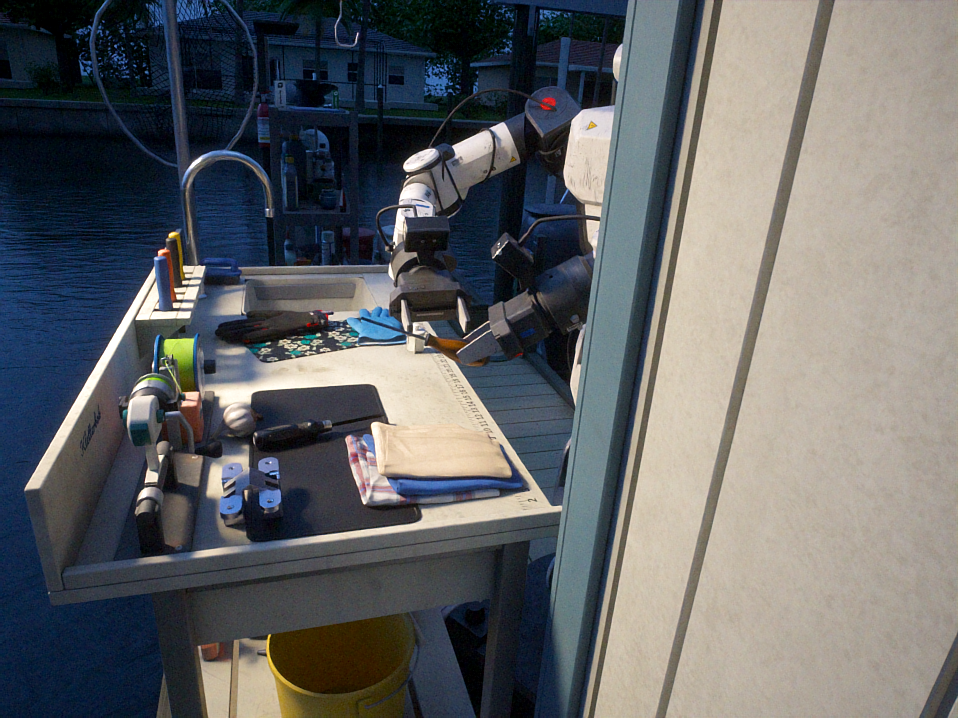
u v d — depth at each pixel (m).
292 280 1.858
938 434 0.340
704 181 0.515
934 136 0.333
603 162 1.184
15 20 29.829
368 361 1.331
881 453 0.374
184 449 0.953
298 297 1.875
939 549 0.343
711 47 0.505
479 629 1.589
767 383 0.460
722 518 0.516
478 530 0.825
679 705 0.587
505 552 0.893
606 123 1.178
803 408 0.429
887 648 0.376
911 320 0.352
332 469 0.946
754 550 0.482
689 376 0.548
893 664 0.373
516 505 0.895
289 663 1.202
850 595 0.400
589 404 0.693
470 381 3.471
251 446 0.991
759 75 0.451
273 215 1.620
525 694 1.459
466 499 0.897
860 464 0.388
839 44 0.386
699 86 0.514
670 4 0.517
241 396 1.150
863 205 0.377
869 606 0.387
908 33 0.343
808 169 0.414
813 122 0.408
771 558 0.465
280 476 0.921
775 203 0.444
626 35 0.582
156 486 0.763
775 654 0.466
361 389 1.201
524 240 0.873
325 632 1.259
